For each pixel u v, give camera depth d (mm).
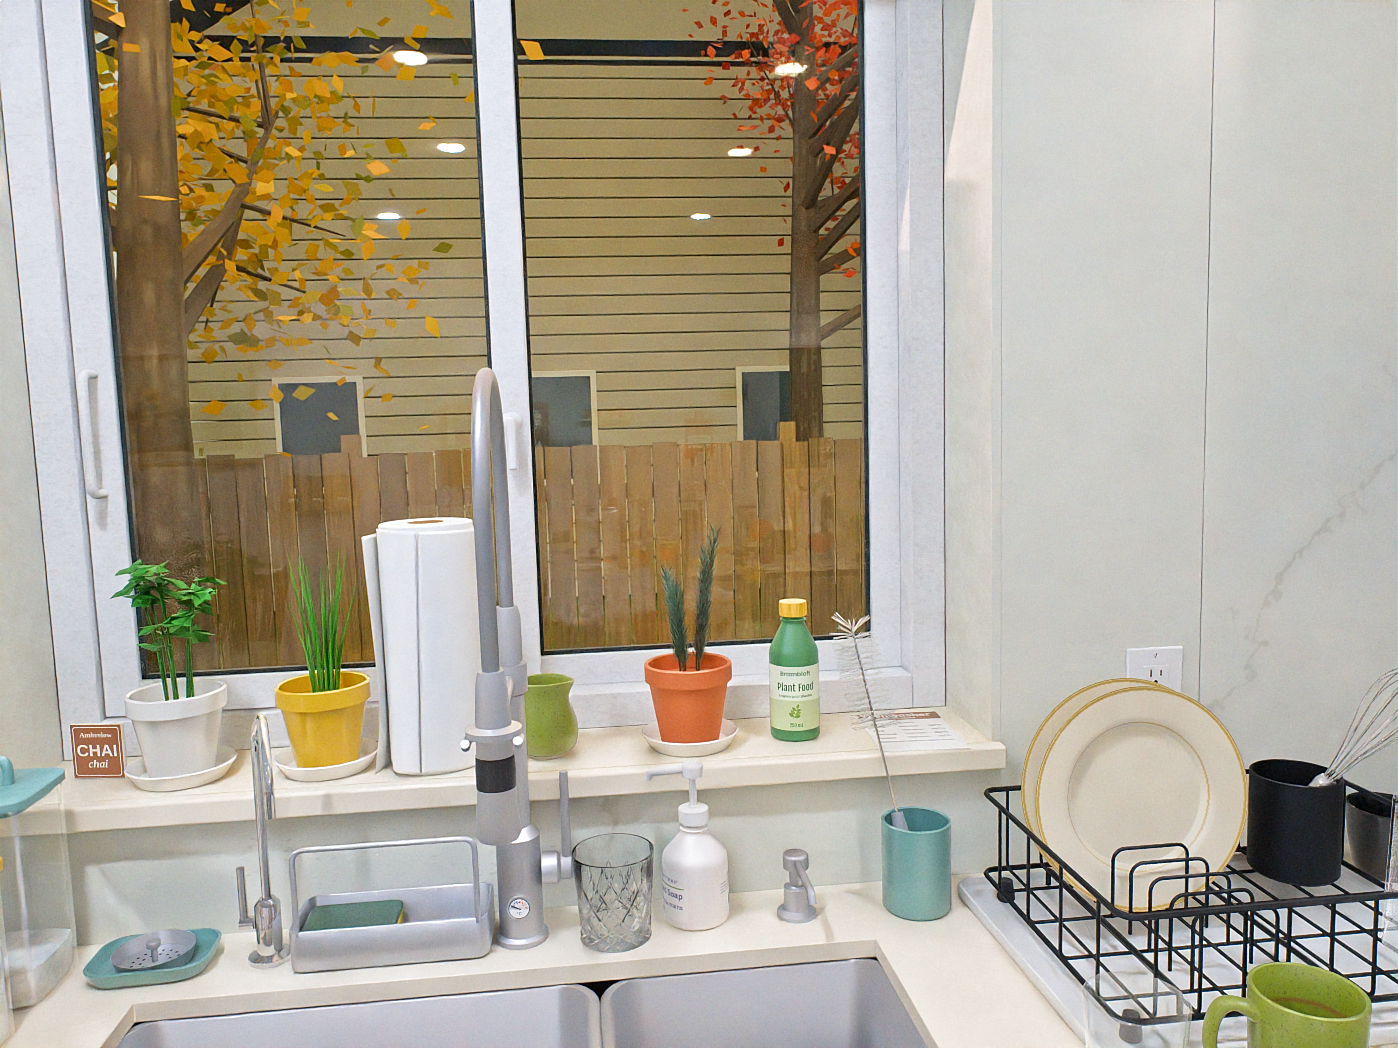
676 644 1219
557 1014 1044
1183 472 1202
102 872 1107
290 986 1017
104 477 1219
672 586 1199
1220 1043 879
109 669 1242
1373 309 1208
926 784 1204
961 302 1245
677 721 1187
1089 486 1190
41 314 1184
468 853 1150
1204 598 1221
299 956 1035
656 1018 1057
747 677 1358
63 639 1222
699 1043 1064
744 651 1365
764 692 1326
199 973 1043
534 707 1176
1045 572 1195
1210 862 1058
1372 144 1188
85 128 1179
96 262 1195
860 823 1200
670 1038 1060
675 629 1210
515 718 1064
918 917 1107
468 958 1057
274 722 1260
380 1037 1026
